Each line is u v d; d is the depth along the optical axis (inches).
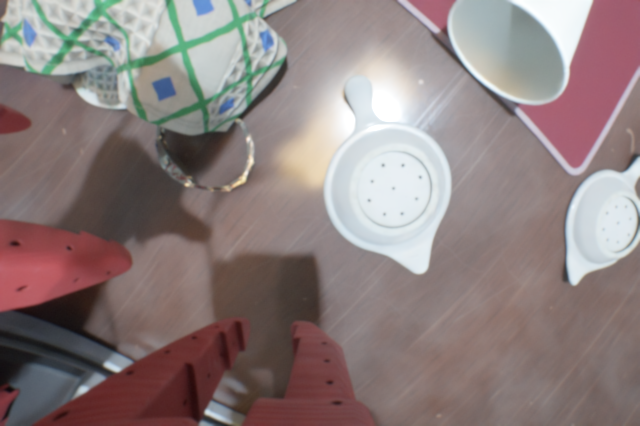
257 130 8.24
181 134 8.12
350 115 8.39
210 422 7.25
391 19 8.56
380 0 8.57
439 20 8.53
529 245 8.54
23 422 6.21
